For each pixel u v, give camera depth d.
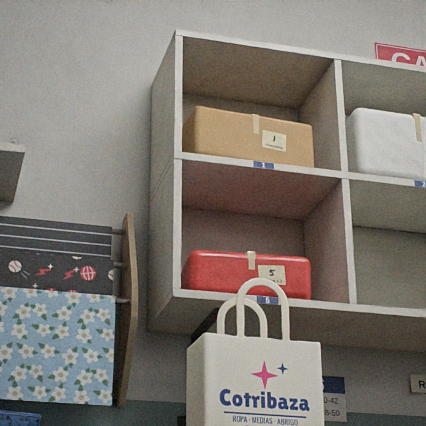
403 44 2.936
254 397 1.953
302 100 2.696
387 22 2.952
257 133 2.373
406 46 2.936
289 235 2.579
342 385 2.463
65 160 2.500
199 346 1.994
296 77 2.589
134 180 2.530
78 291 2.273
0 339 2.143
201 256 2.227
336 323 2.328
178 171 2.267
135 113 2.605
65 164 2.496
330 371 2.472
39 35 2.618
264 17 2.838
